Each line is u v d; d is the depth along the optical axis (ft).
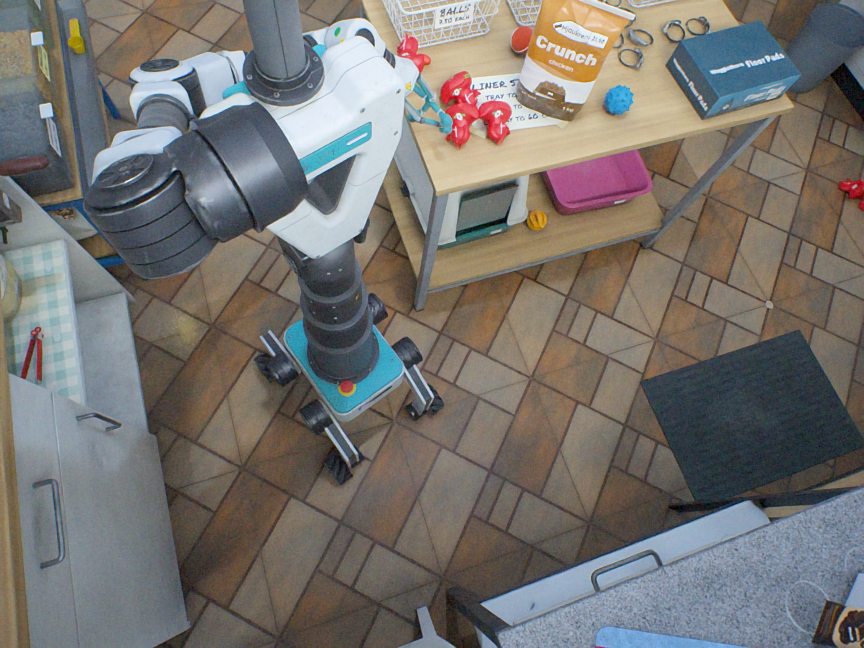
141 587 4.235
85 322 5.804
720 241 7.214
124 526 4.237
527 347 6.462
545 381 6.332
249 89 1.951
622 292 6.826
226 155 1.809
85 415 3.969
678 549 4.469
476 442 6.019
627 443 6.154
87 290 5.717
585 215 6.518
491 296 6.658
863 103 8.102
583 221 6.485
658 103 4.582
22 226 4.555
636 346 6.582
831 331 6.875
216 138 1.815
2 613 2.652
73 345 4.524
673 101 4.604
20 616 2.692
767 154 7.802
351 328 3.800
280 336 6.261
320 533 5.564
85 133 5.227
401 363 4.898
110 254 5.844
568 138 4.374
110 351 5.718
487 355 6.386
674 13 4.979
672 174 7.537
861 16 7.633
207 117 1.885
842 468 6.258
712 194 7.473
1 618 2.645
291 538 5.525
